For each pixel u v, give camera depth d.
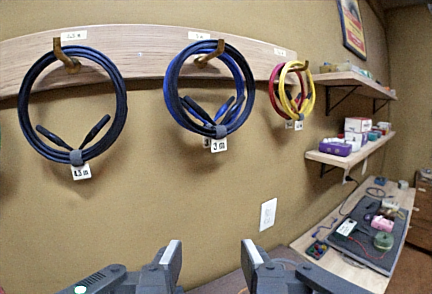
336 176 0.824
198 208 0.439
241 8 0.389
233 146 0.454
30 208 0.242
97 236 0.324
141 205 0.366
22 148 0.224
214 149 0.324
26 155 0.230
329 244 0.629
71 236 0.294
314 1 0.530
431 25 0.720
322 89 0.618
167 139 0.370
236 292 0.463
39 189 0.251
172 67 0.254
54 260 0.273
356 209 0.808
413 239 0.960
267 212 0.566
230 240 0.518
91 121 0.289
